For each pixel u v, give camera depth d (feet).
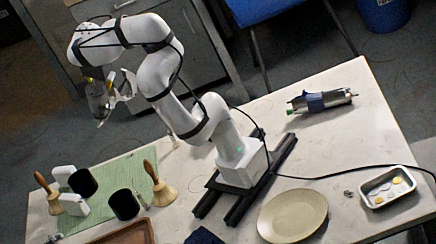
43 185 8.891
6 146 15.323
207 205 8.126
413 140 11.356
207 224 7.999
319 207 7.540
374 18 13.236
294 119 8.668
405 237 10.170
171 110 7.281
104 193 8.971
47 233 8.852
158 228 8.229
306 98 8.527
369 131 8.089
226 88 13.980
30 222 9.111
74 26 14.717
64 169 9.129
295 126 8.578
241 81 13.045
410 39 13.034
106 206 8.791
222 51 12.677
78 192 8.972
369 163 7.764
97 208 8.825
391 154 7.740
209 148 8.858
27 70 17.236
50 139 14.920
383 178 7.510
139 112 14.323
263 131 8.719
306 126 8.510
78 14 12.934
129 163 9.197
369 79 8.679
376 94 8.458
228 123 7.763
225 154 7.924
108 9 12.947
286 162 8.221
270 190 8.011
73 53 7.516
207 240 7.794
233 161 7.943
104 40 7.383
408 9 13.367
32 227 9.030
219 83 14.170
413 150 9.023
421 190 7.270
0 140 15.564
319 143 8.240
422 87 12.089
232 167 7.890
